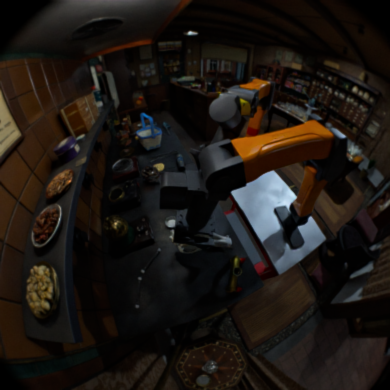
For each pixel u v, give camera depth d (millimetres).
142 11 140
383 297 309
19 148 139
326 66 1711
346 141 142
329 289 1056
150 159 830
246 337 894
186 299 409
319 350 653
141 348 396
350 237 956
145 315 368
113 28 194
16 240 121
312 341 746
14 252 107
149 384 249
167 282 441
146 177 641
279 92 3712
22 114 124
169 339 750
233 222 1235
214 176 199
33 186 194
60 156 261
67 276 134
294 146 177
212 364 422
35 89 141
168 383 337
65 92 311
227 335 927
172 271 464
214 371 402
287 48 2438
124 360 259
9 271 82
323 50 1451
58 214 178
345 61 1160
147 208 618
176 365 446
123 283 427
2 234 88
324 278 1066
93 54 415
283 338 842
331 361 503
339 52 1021
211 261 487
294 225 479
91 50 338
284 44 2265
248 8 825
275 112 2414
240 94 263
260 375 471
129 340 358
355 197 1875
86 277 319
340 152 163
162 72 3794
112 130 1178
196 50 3360
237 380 378
